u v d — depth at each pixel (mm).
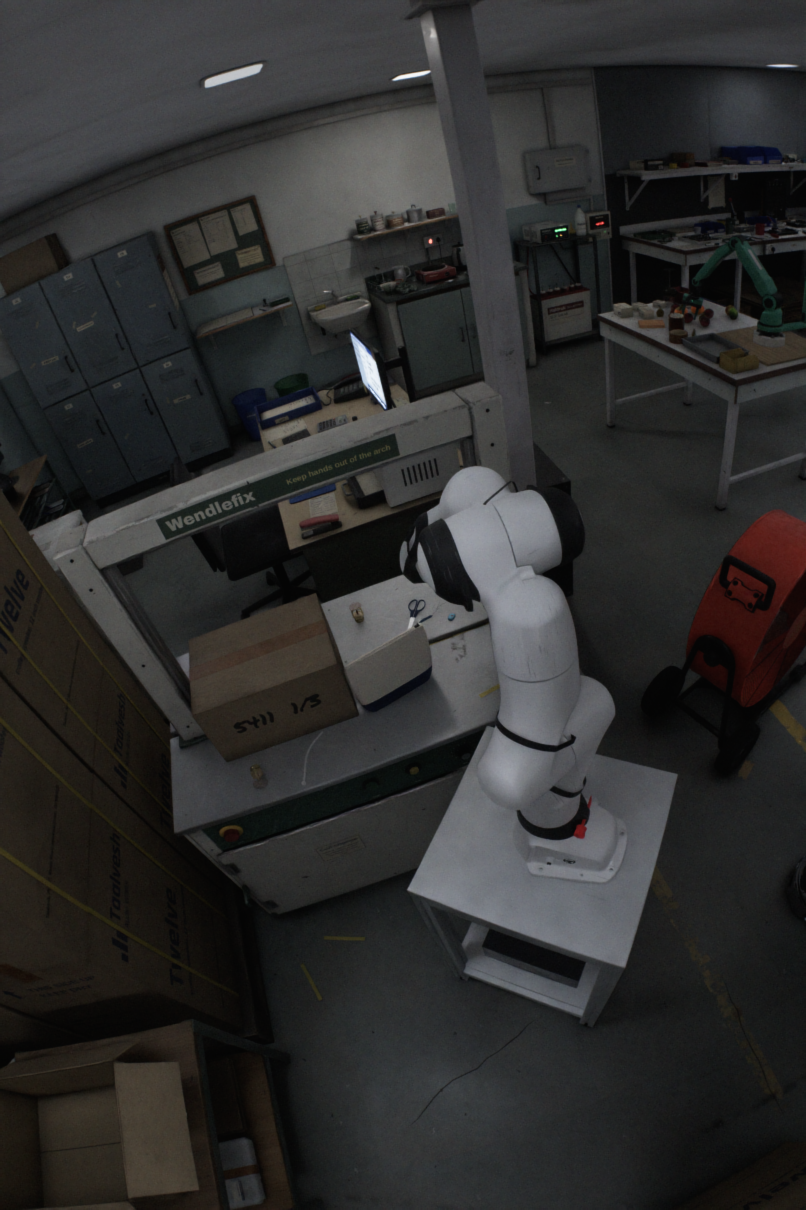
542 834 995
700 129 3965
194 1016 1345
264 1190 1119
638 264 4735
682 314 2763
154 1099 887
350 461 1156
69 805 1164
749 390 2396
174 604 3310
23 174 1943
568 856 1015
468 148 1212
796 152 4200
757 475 3017
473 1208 1150
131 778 1529
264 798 1360
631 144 3988
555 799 927
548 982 1441
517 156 3918
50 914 938
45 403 3802
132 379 3907
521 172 4011
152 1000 1209
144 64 1106
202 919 1595
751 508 2831
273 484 1141
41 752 1135
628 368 4289
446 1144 1290
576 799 949
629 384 4084
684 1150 1131
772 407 3509
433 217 3988
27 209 3263
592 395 4054
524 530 706
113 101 1374
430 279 4058
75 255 3585
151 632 1325
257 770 1388
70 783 1204
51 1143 934
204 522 1150
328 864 1613
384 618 1711
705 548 2699
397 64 2248
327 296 4330
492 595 719
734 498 2917
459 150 1215
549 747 792
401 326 4137
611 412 3598
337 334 4552
